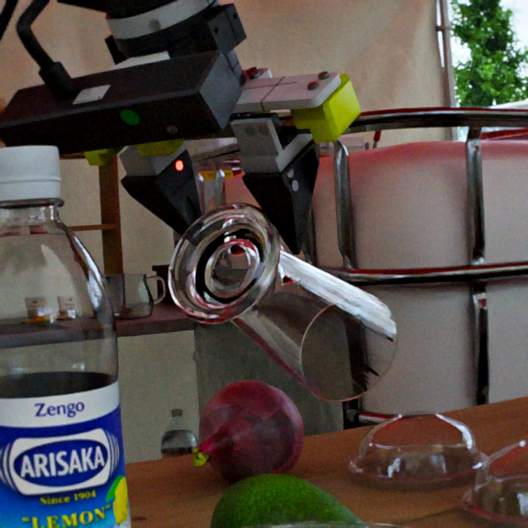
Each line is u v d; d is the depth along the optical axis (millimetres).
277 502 450
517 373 1444
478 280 1378
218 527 461
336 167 1460
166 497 651
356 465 712
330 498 462
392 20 3668
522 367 1447
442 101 3716
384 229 1422
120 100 429
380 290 1433
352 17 3548
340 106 479
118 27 476
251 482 467
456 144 1485
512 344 1439
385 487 647
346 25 3545
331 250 1549
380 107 3614
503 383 1435
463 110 1355
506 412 858
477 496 608
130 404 3219
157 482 691
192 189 564
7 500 380
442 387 1409
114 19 478
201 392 2131
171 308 2786
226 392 672
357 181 1492
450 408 1411
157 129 433
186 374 3307
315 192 1625
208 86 415
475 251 1390
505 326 1433
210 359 2053
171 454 2640
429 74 3697
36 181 394
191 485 679
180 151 554
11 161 390
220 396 672
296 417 668
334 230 1535
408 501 610
